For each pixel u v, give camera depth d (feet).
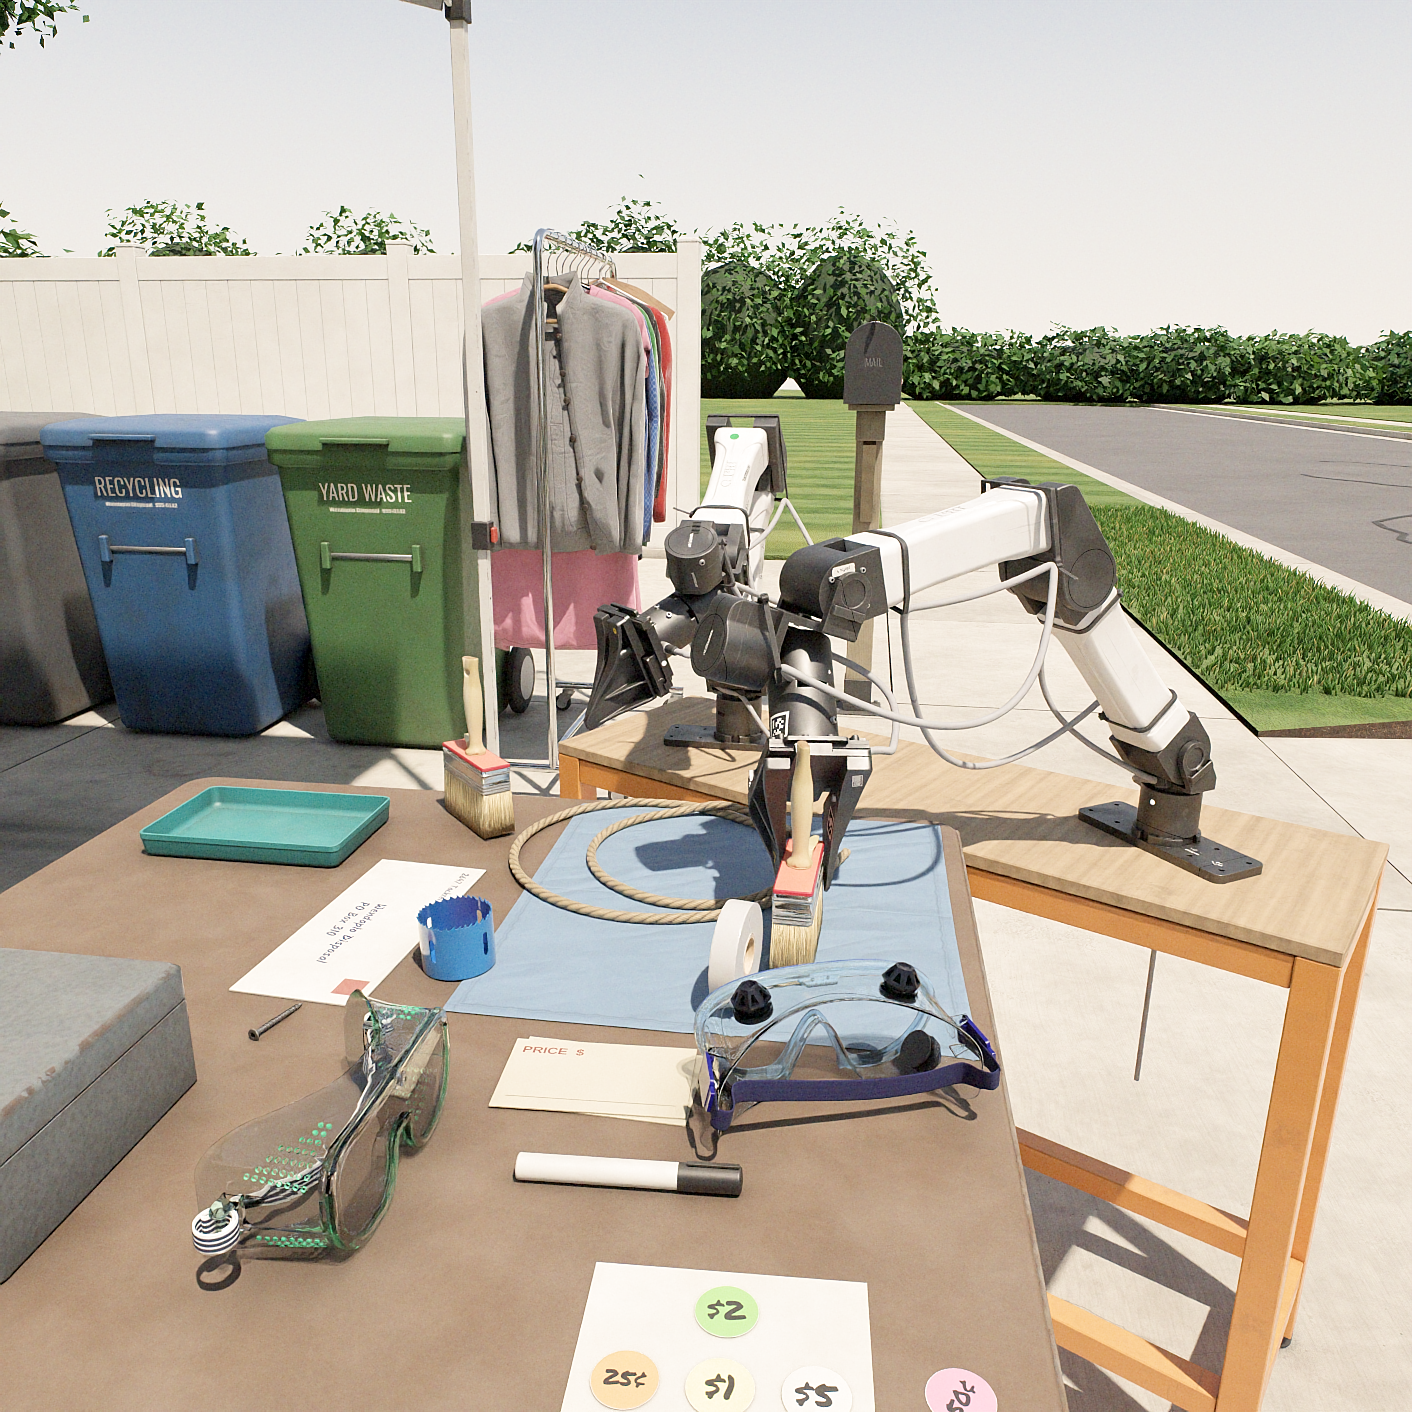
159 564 11.414
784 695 3.046
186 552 11.245
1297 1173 3.516
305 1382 1.702
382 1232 1.998
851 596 3.026
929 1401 1.676
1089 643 3.518
